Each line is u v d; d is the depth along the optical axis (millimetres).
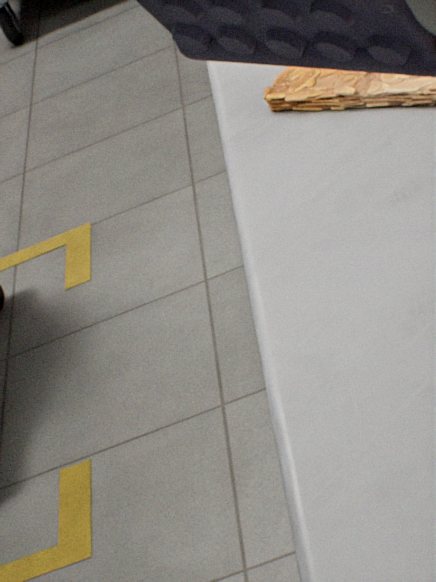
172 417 1983
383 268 336
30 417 2125
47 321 2338
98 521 1859
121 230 2494
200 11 103
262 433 1875
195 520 1785
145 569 1746
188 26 106
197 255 2320
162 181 2586
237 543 1719
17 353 2292
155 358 2121
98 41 3305
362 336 317
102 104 2988
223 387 1994
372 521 268
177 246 2370
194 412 1973
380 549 261
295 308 337
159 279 2305
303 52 102
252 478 1808
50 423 2090
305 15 98
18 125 3079
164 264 2338
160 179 2595
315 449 292
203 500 1811
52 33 3479
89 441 2015
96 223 2554
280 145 407
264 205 383
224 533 1743
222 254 2291
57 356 2236
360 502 274
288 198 381
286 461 293
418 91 391
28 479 1997
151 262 2360
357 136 394
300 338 326
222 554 1714
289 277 349
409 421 287
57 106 3078
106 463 1956
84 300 2346
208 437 1914
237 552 1706
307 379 312
